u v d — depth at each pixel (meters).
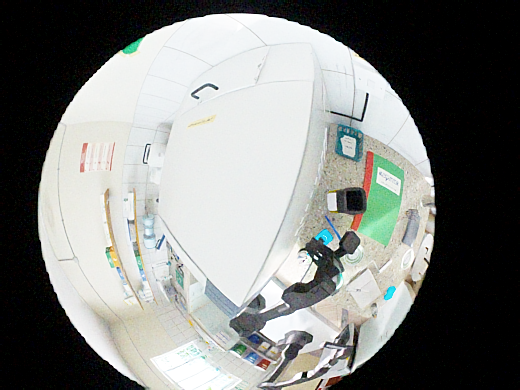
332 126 0.322
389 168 0.172
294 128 0.109
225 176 0.182
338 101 0.178
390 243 0.193
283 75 0.094
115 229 0.938
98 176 0.623
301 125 0.103
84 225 0.573
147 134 0.871
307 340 0.370
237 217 0.173
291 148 0.116
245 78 0.128
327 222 0.399
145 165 1.012
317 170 0.234
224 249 0.196
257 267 0.157
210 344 1.389
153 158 0.788
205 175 0.214
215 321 1.671
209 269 0.231
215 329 1.499
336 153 0.342
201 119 0.218
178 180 0.290
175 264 1.466
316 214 0.428
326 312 0.970
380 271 0.202
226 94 0.167
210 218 0.212
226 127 0.173
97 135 0.431
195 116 0.235
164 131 0.995
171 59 0.114
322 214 0.412
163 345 1.032
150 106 0.445
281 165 0.126
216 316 1.788
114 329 0.646
